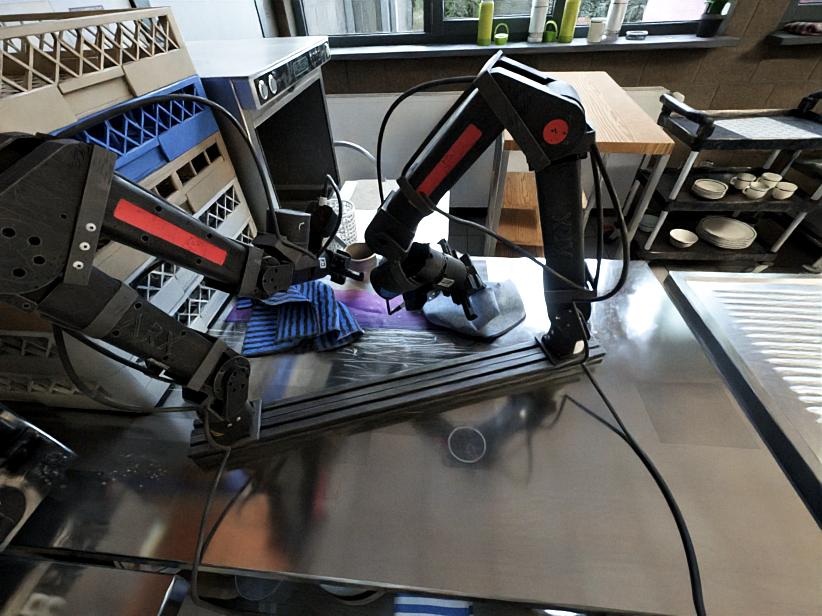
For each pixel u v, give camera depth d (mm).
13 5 815
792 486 471
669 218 2261
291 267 504
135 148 540
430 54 1975
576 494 474
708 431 530
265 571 428
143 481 511
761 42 1908
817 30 1771
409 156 2320
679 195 1875
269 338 698
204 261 386
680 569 412
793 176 2353
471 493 481
